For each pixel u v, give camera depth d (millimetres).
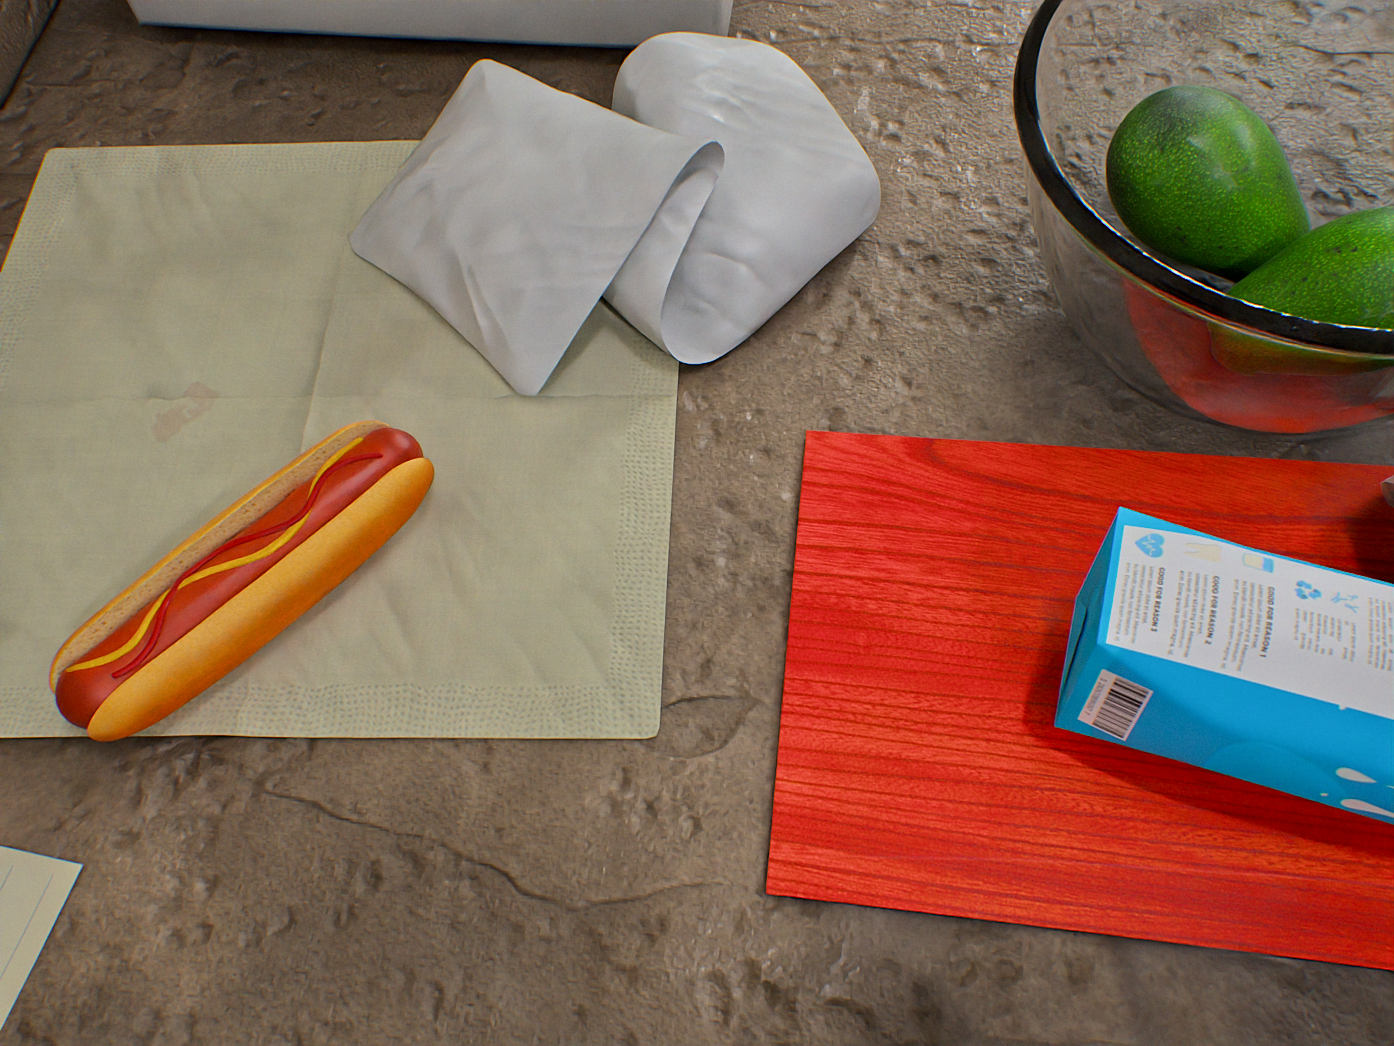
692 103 514
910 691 432
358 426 467
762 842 411
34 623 467
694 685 440
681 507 478
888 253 537
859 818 410
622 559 467
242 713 443
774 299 514
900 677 435
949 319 517
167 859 420
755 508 476
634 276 493
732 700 436
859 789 415
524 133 517
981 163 560
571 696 440
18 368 529
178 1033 392
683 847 411
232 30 634
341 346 526
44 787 435
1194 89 474
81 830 427
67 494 496
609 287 503
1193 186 466
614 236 490
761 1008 385
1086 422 487
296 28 612
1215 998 380
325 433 503
